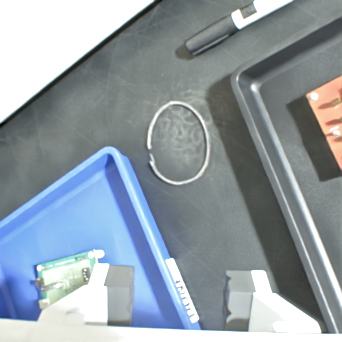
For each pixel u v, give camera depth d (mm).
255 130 303
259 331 152
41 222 427
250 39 335
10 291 444
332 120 286
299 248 284
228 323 157
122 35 395
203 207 347
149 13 382
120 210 382
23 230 439
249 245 327
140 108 381
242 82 319
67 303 141
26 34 331
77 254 384
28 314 430
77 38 359
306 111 309
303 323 136
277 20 325
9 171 458
